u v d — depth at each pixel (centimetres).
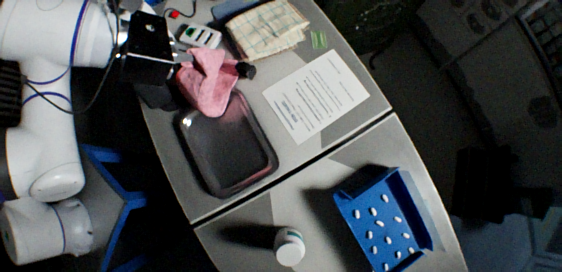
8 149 11.2
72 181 19.0
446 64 139.8
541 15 62.5
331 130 48.0
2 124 64.9
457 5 100.5
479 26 93.6
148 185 133.8
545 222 123.3
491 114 119.1
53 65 17.6
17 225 19.5
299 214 44.5
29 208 25.7
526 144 93.5
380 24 90.3
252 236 43.5
